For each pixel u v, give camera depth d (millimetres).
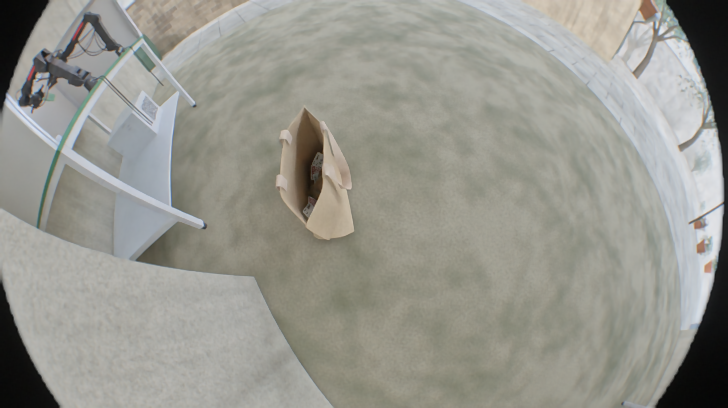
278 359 565
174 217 729
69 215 410
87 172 278
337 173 832
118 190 425
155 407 100
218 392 262
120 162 1075
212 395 241
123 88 1184
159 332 243
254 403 319
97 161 773
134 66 1398
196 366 271
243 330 524
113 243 717
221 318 471
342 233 817
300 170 778
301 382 560
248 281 750
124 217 775
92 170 298
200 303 430
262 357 504
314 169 860
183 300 376
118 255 679
